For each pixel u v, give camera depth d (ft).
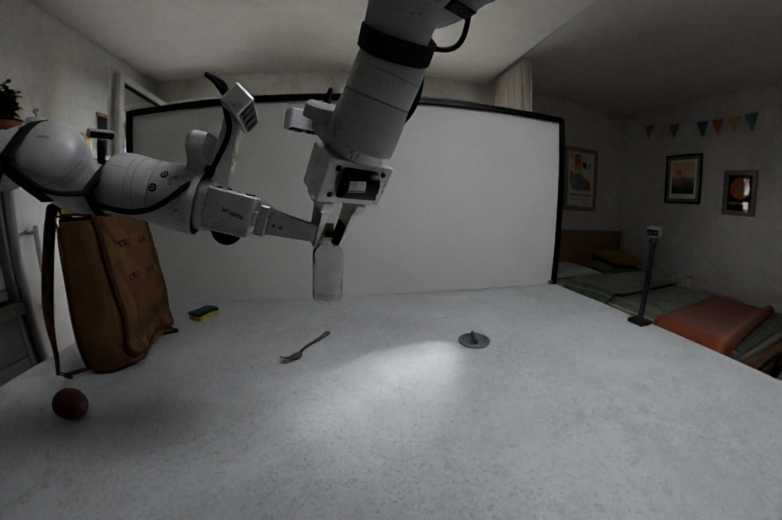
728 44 3.557
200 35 4.682
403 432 1.416
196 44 4.974
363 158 0.914
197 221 0.888
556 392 1.676
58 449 0.926
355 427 1.449
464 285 4.030
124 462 0.990
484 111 3.568
